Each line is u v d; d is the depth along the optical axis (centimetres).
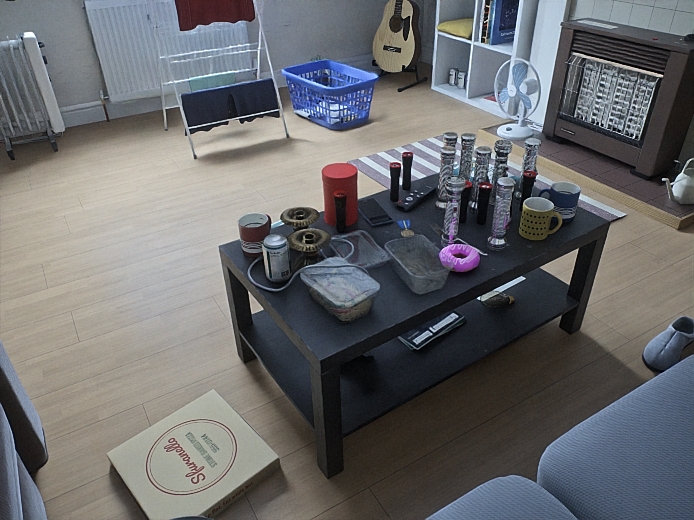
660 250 223.5
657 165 259.3
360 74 348.6
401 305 130.9
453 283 137.7
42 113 311.7
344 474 141.1
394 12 394.7
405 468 142.2
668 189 237.2
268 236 136.3
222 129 344.1
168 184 281.4
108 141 331.1
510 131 312.1
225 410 153.6
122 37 336.4
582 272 170.1
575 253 222.8
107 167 300.0
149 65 352.0
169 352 179.4
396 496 135.8
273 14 387.0
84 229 245.5
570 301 175.3
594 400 159.7
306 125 347.3
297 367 153.4
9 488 96.2
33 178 290.2
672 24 250.7
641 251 223.1
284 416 156.9
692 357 115.3
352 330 123.8
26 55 323.9
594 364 171.6
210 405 155.2
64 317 195.1
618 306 194.6
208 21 286.4
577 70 284.4
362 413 139.6
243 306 163.3
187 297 203.4
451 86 398.6
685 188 241.7
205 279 212.5
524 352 176.5
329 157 305.8
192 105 302.8
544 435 149.9
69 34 329.9
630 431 98.8
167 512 128.8
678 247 225.0
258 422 155.3
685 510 85.6
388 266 144.3
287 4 388.7
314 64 366.5
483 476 139.9
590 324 187.0
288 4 389.0
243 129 343.5
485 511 86.7
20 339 185.9
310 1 396.2
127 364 175.2
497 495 89.1
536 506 87.2
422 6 445.8
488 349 158.0
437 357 155.7
